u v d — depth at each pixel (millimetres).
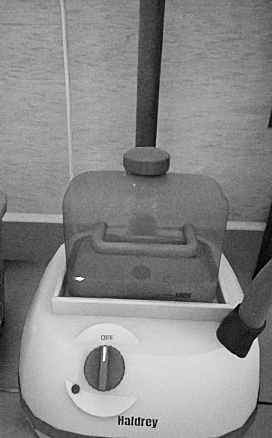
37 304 427
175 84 603
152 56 418
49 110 630
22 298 669
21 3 558
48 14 563
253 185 685
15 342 580
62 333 383
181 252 320
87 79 604
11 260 773
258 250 742
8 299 667
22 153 669
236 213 714
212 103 616
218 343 377
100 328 379
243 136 641
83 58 590
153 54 417
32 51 588
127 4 553
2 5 560
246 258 752
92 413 350
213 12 555
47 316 404
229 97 611
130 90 610
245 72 592
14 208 725
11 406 488
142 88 436
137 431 369
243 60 584
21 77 607
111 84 607
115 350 357
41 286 458
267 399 506
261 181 680
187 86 604
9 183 699
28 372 387
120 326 380
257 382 407
